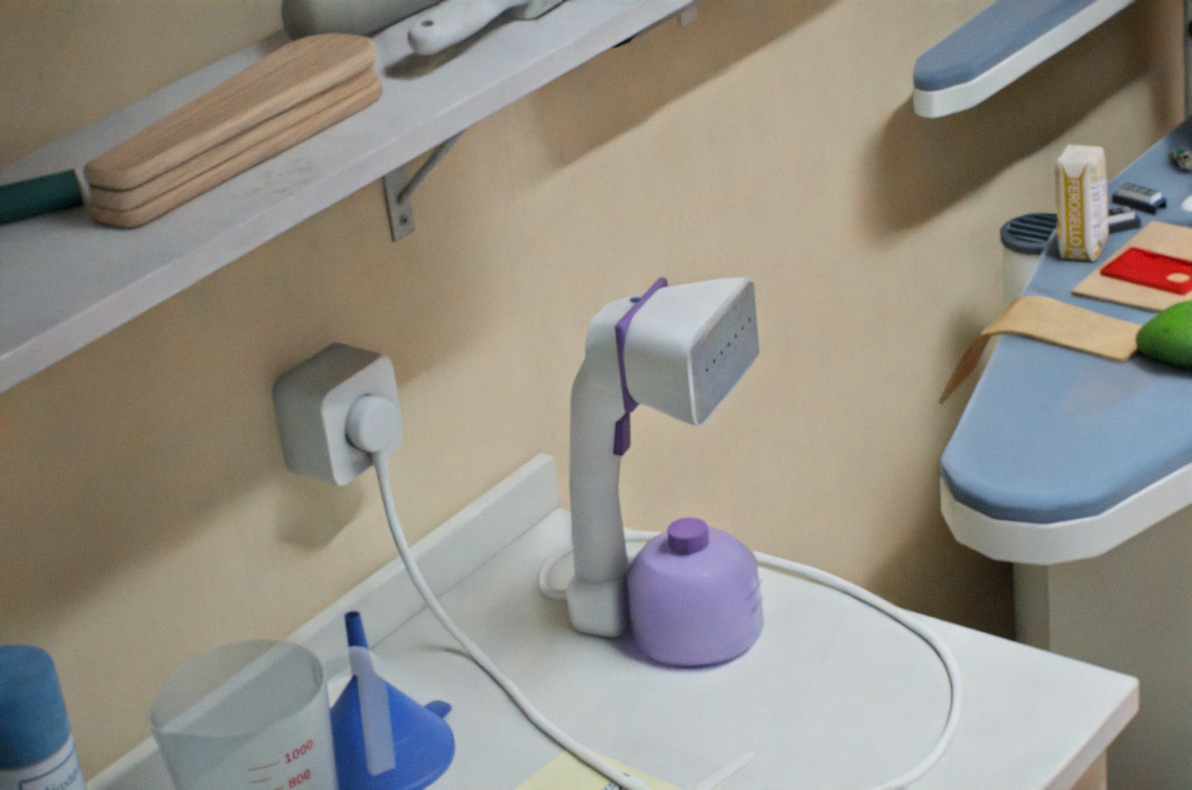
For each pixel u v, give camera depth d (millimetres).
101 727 1772
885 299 2549
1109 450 2038
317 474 1852
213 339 1783
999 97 2659
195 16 1704
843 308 2485
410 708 1815
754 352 1846
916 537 2711
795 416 2453
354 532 1952
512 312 2056
